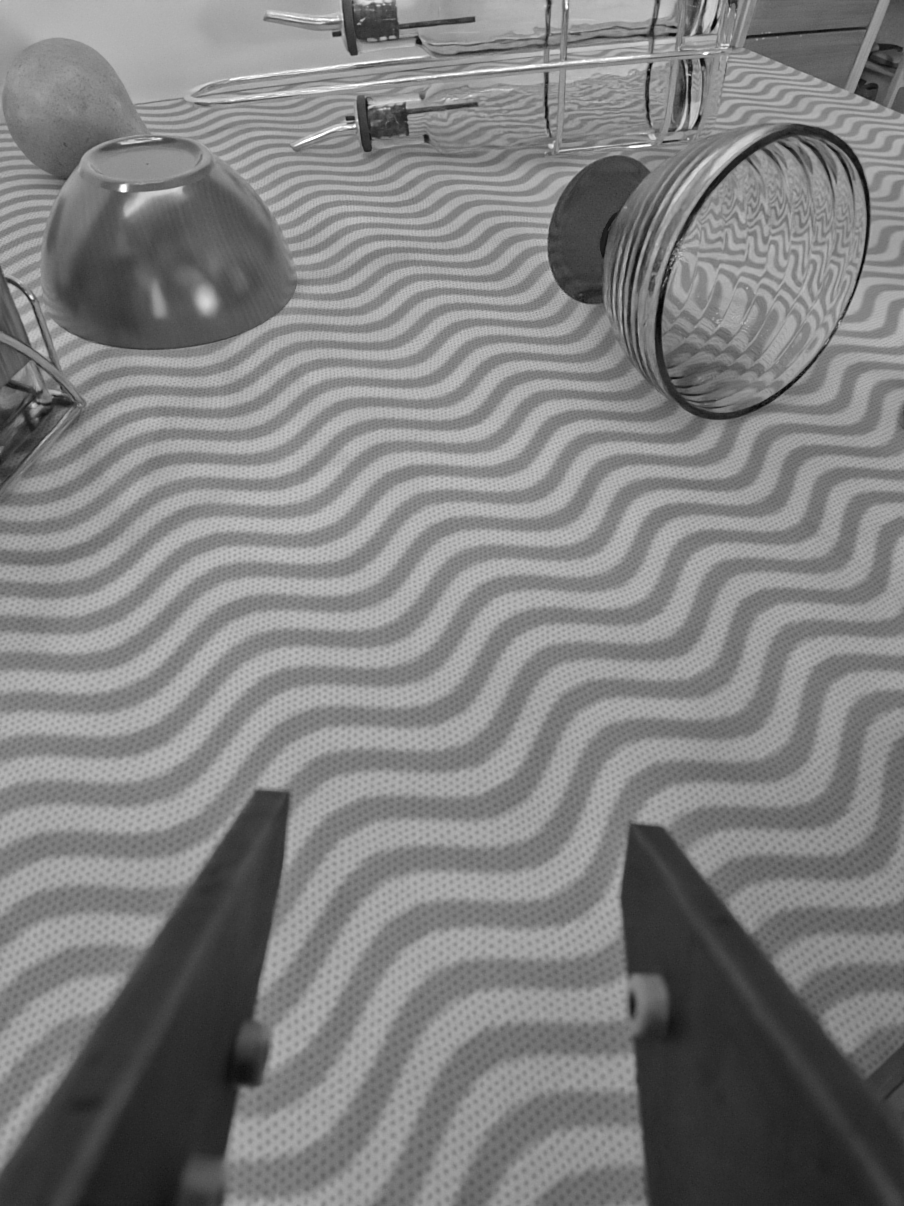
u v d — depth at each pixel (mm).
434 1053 164
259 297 338
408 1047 165
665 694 229
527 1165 152
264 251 337
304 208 424
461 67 612
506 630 241
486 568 257
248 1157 150
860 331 377
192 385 312
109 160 322
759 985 61
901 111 2692
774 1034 54
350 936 179
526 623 243
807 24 1465
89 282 313
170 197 307
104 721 211
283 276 351
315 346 336
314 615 240
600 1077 163
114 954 173
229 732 211
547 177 474
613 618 247
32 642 226
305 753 209
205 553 253
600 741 217
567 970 177
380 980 173
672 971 76
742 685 233
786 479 298
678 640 242
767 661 239
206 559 252
